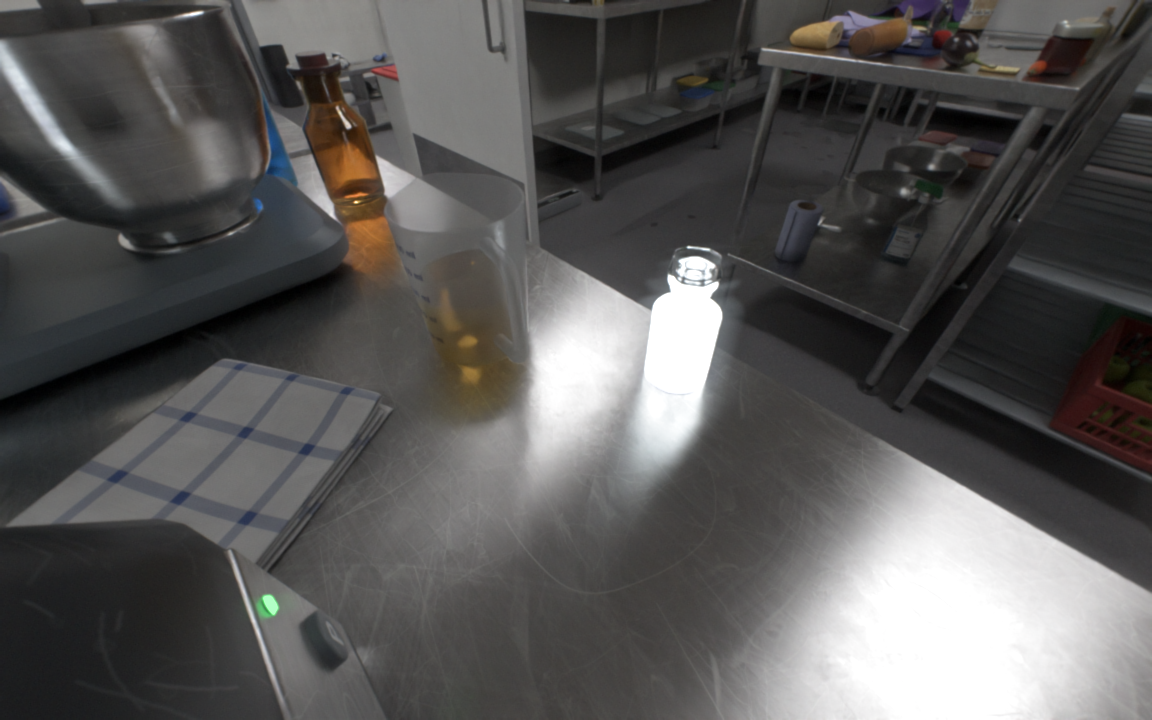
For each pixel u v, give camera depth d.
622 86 3.244
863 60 1.112
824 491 0.269
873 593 0.227
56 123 0.300
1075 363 1.396
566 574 0.238
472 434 0.307
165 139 0.335
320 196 0.604
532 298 0.421
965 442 1.363
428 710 0.198
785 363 1.631
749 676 0.204
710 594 0.229
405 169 3.116
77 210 0.349
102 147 0.317
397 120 2.697
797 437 0.298
